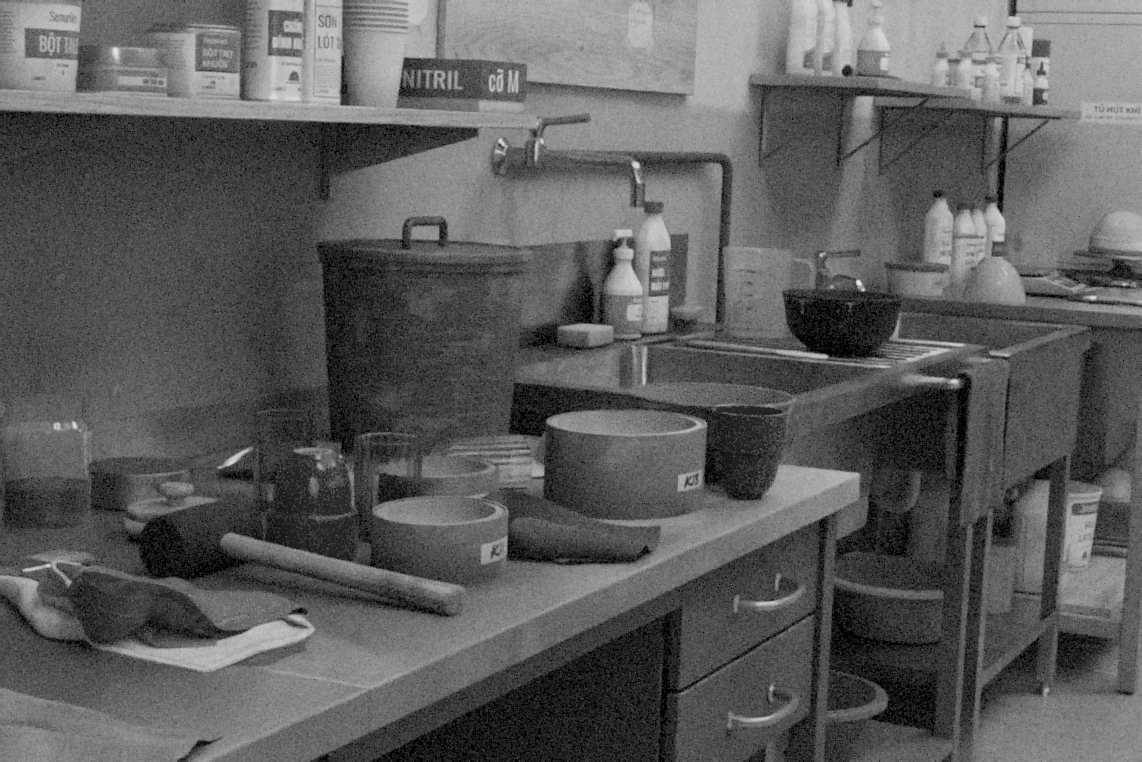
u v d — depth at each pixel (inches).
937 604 156.96
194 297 92.97
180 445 91.96
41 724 49.94
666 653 81.46
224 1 92.93
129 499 79.86
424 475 82.44
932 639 158.52
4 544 73.06
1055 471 171.20
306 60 90.38
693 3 140.50
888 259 189.36
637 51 132.85
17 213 81.77
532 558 73.95
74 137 73.90
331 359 96.24
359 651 60.41
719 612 84.13
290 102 87.47
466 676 61.76
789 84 151.46
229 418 95.21
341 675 57.74
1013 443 149.74
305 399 100.92
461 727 85.36
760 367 123.76
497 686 66.32
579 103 127.21
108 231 87.01
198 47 82.35
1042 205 220.79
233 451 95.05
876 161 183.26
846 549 180.10
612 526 78.91
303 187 100.18
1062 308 173.65
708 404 90.13
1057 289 185.20
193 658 58.48
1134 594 173.98
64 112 69.14
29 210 82.39
